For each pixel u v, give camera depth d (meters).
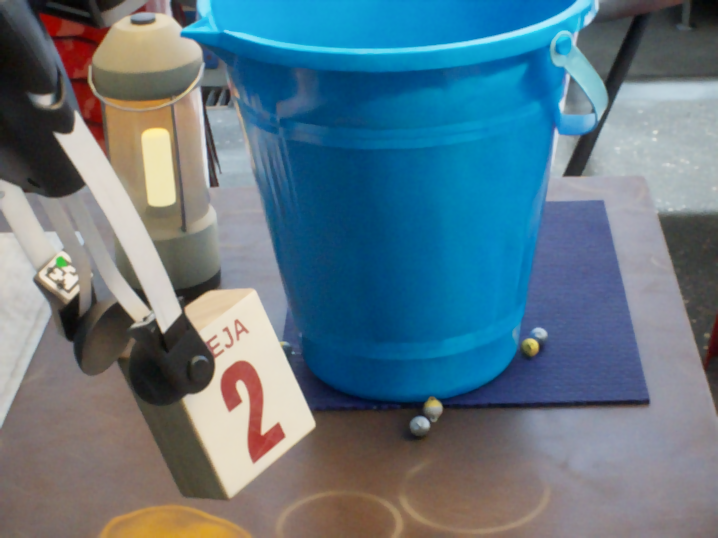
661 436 1.044
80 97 2.439
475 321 1.061
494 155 0.997
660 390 1.094
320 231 1.027
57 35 2.398
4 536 0.979
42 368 1.160
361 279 1.034
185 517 0.988
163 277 0.716
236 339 0.802
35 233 0.760
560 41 0.960
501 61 0.963
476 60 0.943
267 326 0.816
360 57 0.938
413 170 0.986
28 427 1.089
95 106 2.444
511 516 0.973
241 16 1.096
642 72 3.879
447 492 0.999
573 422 1.063
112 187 0.678
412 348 1.059
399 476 1.017
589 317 1.184
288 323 1.197
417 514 0.980
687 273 2.936
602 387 1.095
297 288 1.075
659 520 0.963
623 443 1.038
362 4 1.154
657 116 3.623
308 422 0.831
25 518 0.995
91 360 0.796
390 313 1.044
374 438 1.057
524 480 1.006
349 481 1.014
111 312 0.797
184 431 0.788
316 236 1.031
